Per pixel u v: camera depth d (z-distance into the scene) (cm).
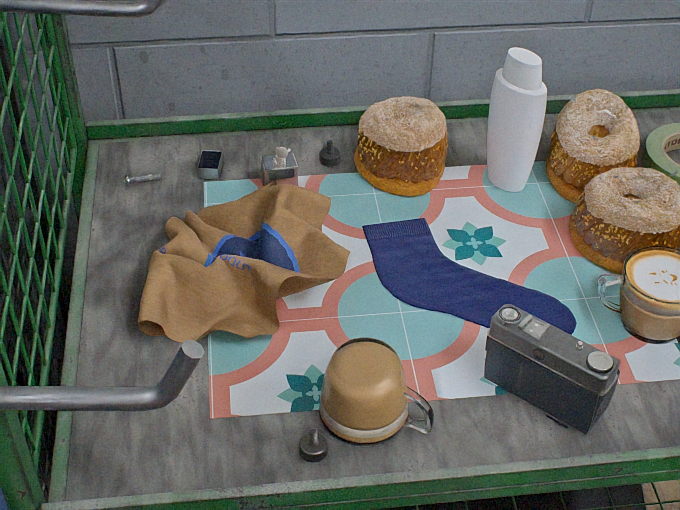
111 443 90.5
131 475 88.0
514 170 114.8
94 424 92.1
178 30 126.4
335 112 125.9
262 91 133.7
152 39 126.8
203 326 100.7
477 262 108.6
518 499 173.6
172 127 124.6
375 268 107.5
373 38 130.1
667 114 129.8
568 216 114.4
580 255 109.6
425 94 136.7
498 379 95.0
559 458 87.4
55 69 115.0
